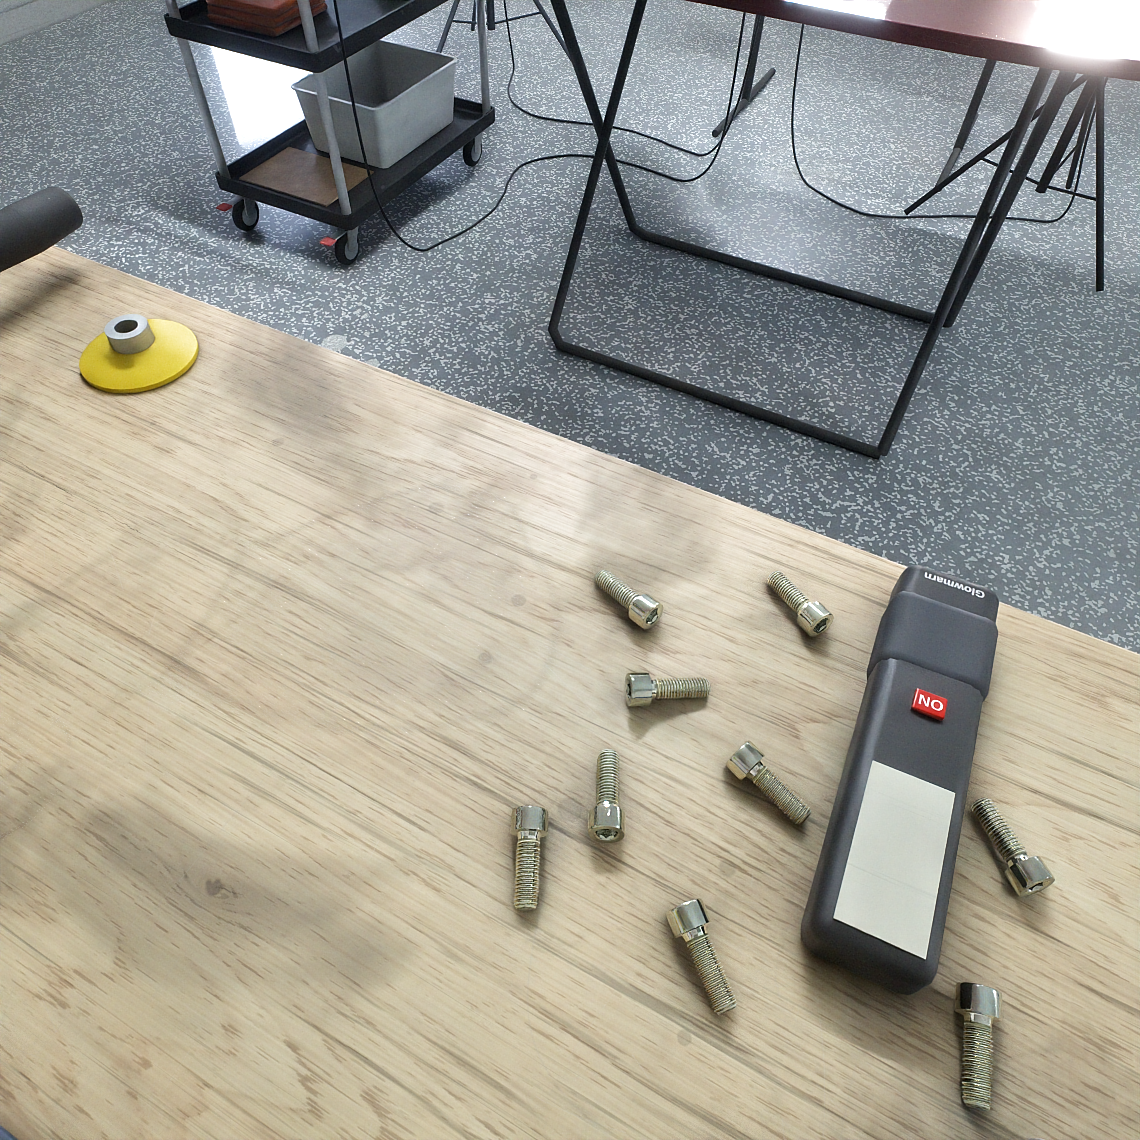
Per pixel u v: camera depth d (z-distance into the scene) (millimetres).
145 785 368
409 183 2248
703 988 320
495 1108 295
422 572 445
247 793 366
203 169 2538
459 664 409
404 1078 300
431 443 507
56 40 3138
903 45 3226
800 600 423
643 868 349
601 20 3343
